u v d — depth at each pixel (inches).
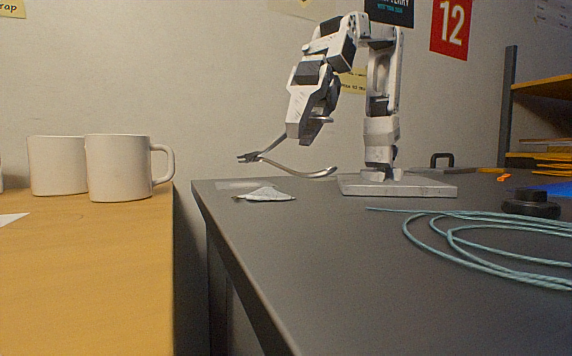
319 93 11.44
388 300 5.17
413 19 35.48
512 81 43.21
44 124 21.03
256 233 9.31
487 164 45.04
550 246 8.03
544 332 4.26
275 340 4.56
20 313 4.77
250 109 27.65
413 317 4.65
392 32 16.29
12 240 8.61
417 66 36.59
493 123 44.71
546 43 49.08
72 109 21.67
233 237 8.89
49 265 6.75
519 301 5.13
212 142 26.39
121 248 7.91
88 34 21.65
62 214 12.06
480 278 6.05
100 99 22.37
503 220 10.40
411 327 4.39
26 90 20.42
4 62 19.78
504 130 44.14
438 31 37.54
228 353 29.06
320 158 31.60
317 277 6.10
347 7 31.27
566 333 4.24
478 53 41.55
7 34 19.71
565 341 4.06
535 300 5.17
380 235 9.08
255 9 26.94
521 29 45.56
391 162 17.82
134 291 5.51
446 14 37.89
